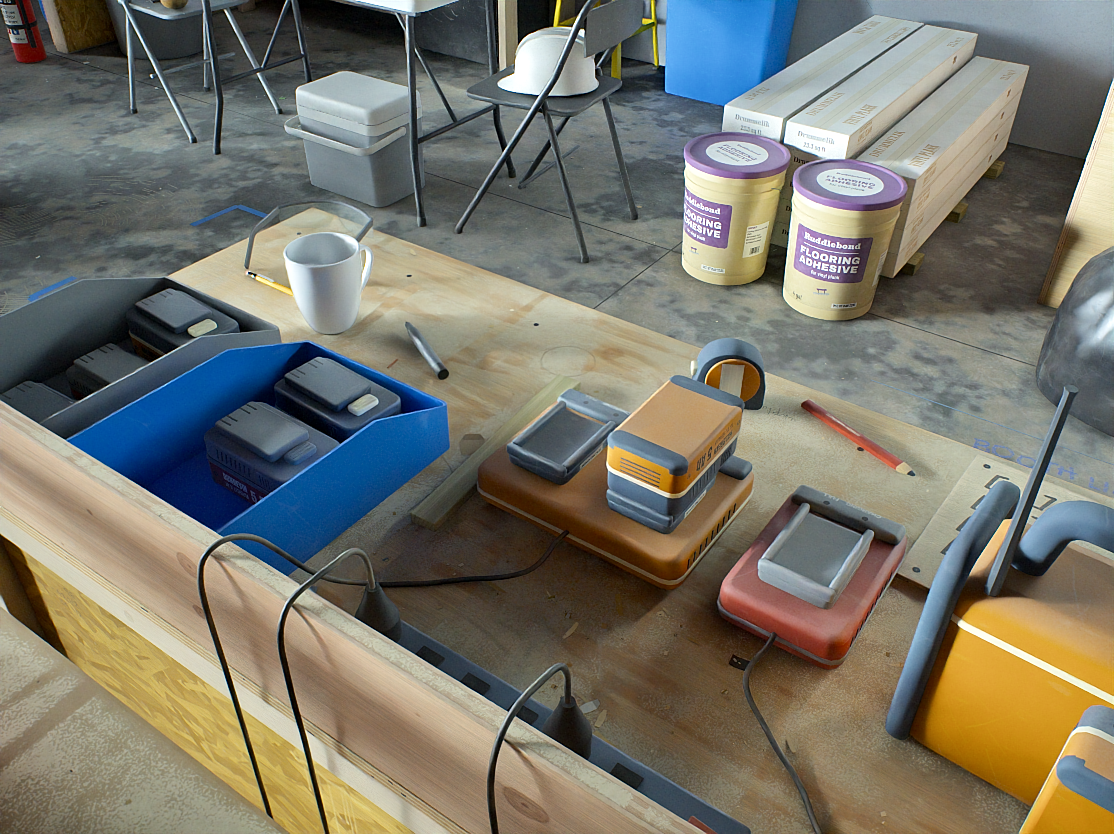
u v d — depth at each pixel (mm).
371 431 928
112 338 1196
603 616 871
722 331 2754
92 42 4712
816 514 915
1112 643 620
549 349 1212
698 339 2720
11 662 638
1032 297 2923
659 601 886
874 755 762
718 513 917
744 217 2816
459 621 865
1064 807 581
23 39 4475
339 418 994
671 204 3407
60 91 4243
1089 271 2389
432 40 4573
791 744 768
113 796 564
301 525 892
